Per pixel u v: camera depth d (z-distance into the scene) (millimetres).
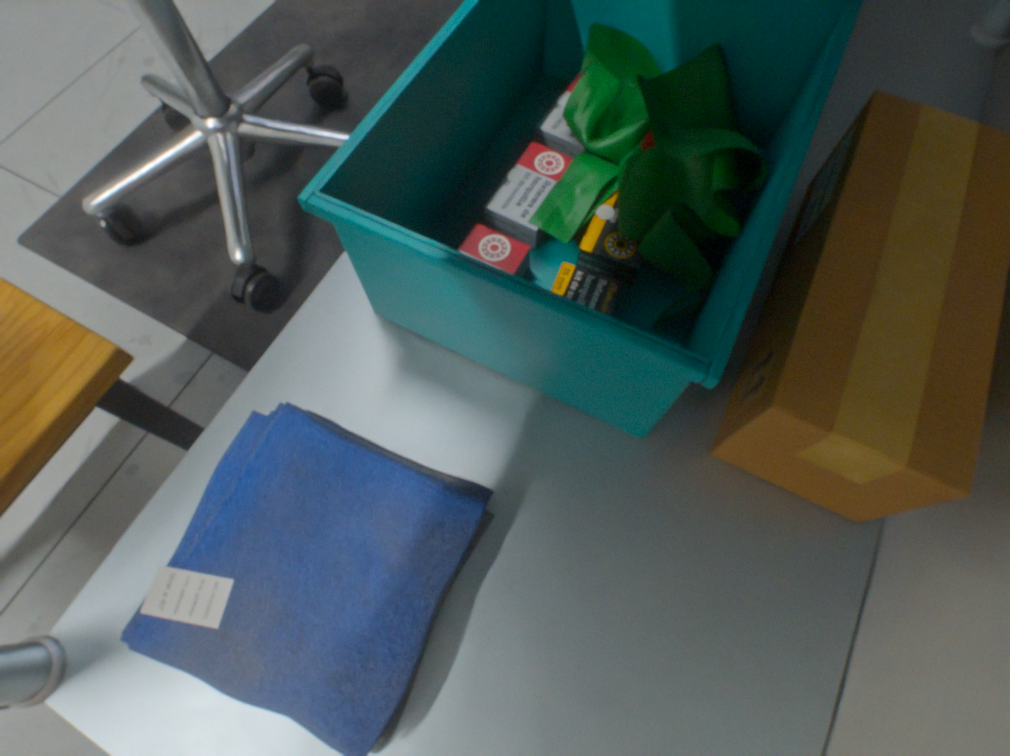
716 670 397
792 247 512
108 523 660
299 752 379
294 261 806
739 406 430
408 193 478
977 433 344
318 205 360
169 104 794
